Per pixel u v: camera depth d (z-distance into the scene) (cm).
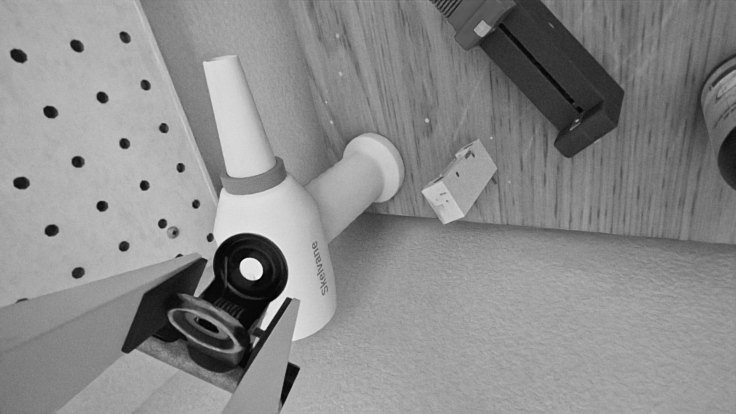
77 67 21.0
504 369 24.4
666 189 25.3
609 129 19.7
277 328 10.3
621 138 25.2
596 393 21.9
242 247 12.6
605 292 28.2
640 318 25.7
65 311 7.3
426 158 32.6
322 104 35.1
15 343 6.1
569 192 28.3
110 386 25.9
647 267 29.5
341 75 32.8
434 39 27.9
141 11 23.3
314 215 24.1
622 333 25.0
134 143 23.6
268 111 35.1
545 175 28.6
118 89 22.7
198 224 27.5
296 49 37.4
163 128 27.5
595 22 23.1
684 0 21.0
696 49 21.6
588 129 20.0
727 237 25.0
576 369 23.4
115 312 8.7
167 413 26.4
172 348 12.7
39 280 20.3
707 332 23.9
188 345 12.7
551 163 28.0
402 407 23.5
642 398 21.2
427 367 25.6
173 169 25.7
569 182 28.0
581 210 28.5
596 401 21.5
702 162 23.8
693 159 23.9
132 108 23.4
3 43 18.6
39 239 20.2
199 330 11.3
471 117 29.2
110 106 22.4
